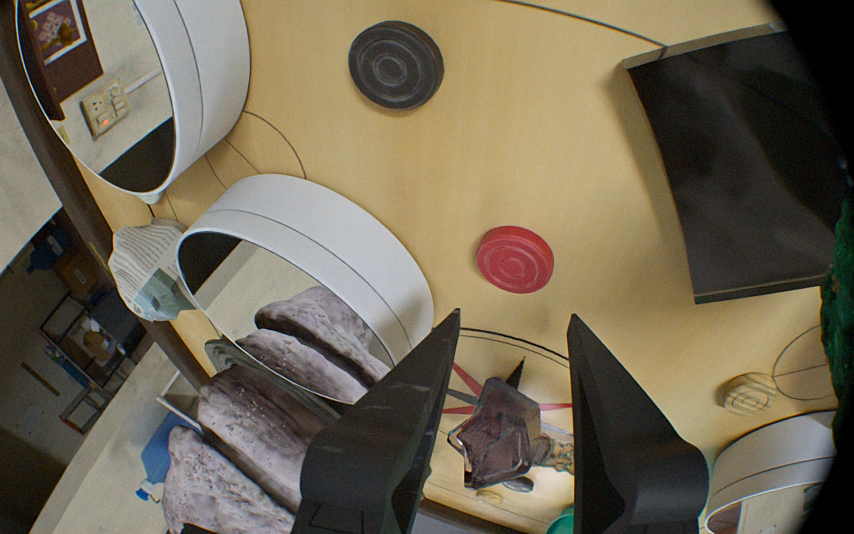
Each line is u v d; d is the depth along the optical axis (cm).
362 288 17.2
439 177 15.7
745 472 15.4
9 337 273.4
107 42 11.1
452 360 14.1
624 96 10.0
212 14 11.8
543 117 11.9
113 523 194.4
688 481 6.7
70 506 159.9
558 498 35.8
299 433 31.2
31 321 295.6
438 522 94.0
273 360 25.9
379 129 15.2
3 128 92.6
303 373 25.1
